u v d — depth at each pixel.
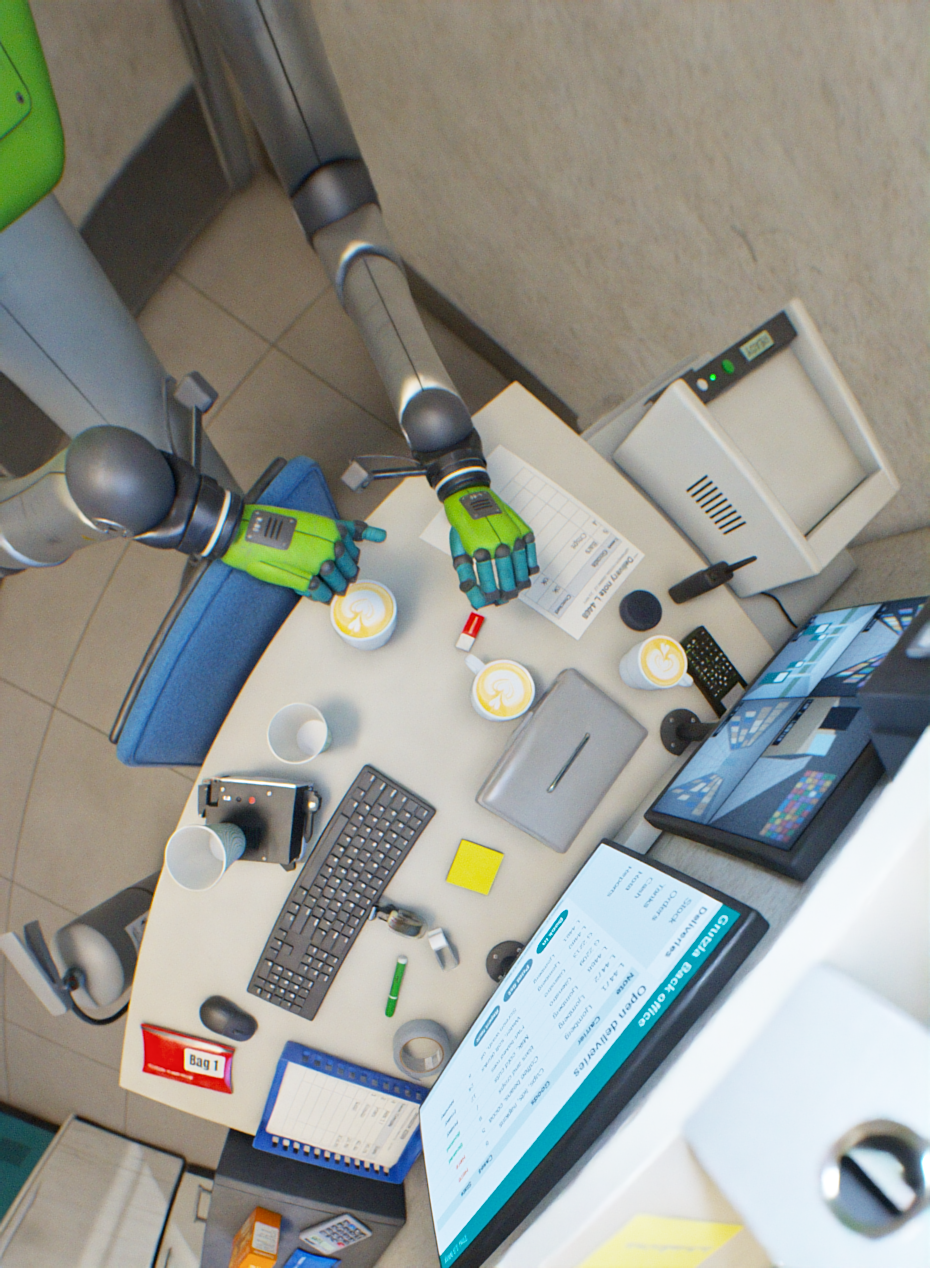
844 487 0.392
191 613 0.251
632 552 0.494
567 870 0.768
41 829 0.676
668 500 0.450
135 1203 1.078
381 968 0.723
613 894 0.517
